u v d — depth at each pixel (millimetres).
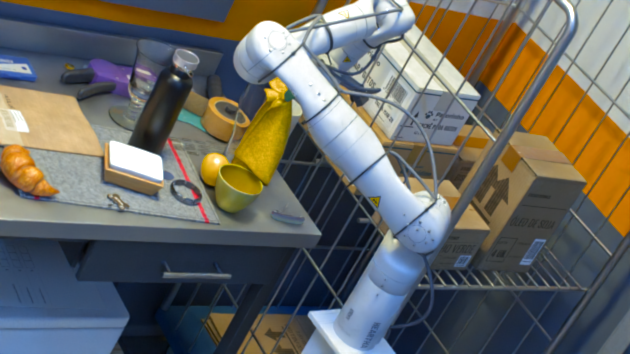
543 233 3068
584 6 3432
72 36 2887
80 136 2648
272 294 3884
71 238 2439
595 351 3326
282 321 3760
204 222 2622
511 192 2966
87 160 2600
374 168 2299
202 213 2640
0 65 2724
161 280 2660
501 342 3578
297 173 3585
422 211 2301
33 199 2416
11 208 2362
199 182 2732
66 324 2834
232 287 3769
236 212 2713
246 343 3282
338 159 2310
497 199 3000
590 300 3242
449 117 3062
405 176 2360
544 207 3002
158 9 2947
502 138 2640
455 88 3036
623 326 3161
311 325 3812
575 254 3398
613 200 3315
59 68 2858
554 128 3483
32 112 2643
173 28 3038
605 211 3332
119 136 2734
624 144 3300
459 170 3242
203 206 2663
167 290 3636
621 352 3160
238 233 2664
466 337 3682
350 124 2297
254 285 2890
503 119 3629
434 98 2989
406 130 3013
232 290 3778
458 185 3281
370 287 2398
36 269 2912
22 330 2783
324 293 4009
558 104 3478
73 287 2921
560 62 3482
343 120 2294
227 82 3234
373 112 3050
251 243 2705
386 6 2473
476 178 2688
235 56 2331
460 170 3244
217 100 2962
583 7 3434
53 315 2812
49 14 2843
